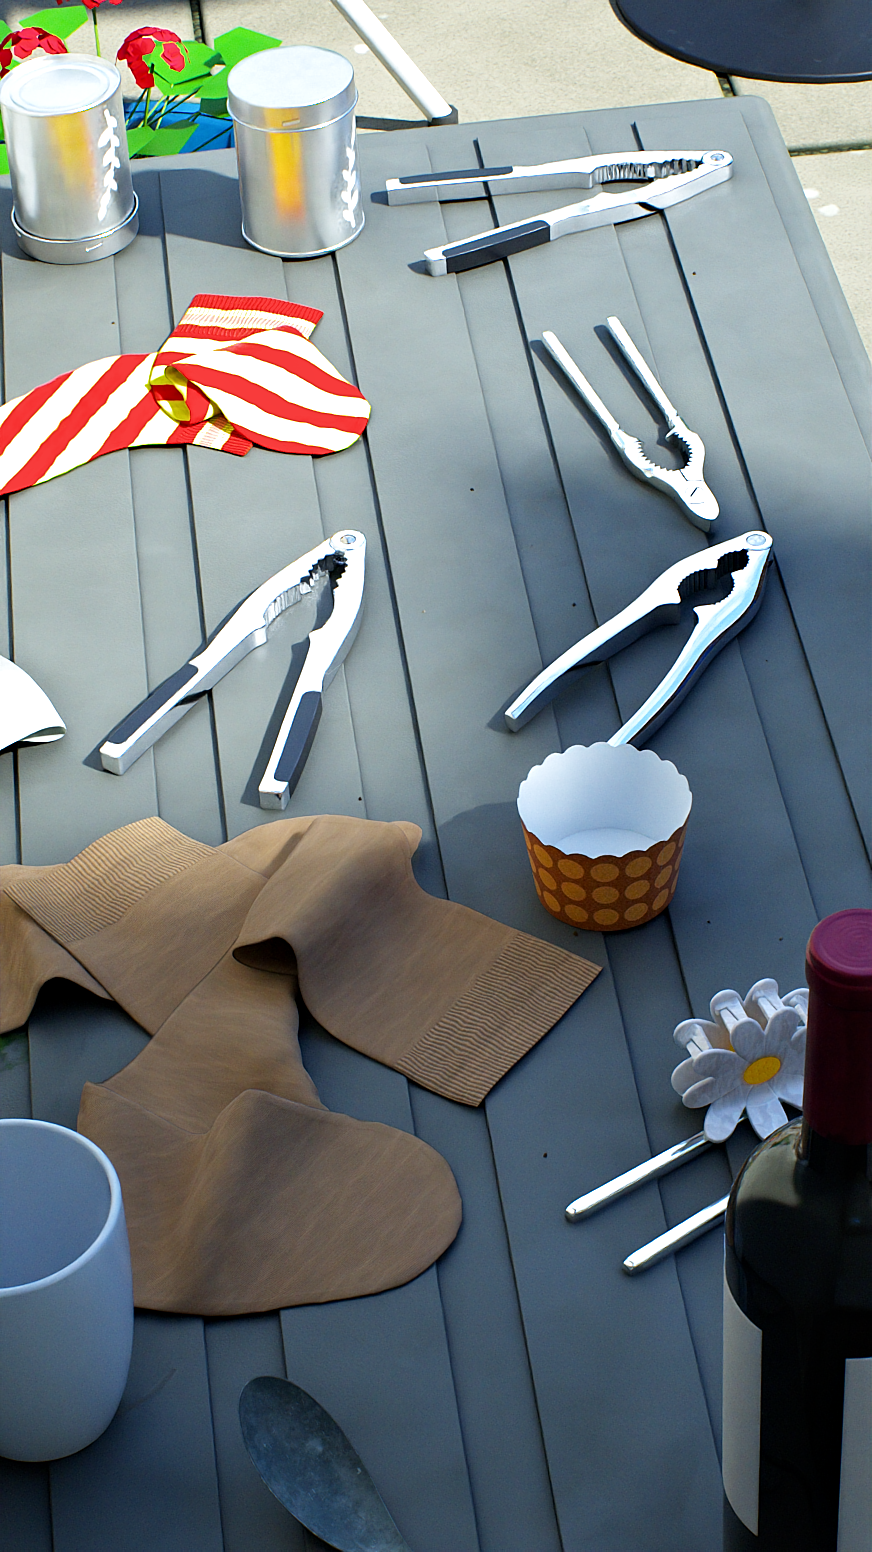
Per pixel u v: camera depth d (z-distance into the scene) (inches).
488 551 64.61
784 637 62.43
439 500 65.89
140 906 57.40
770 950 56.21
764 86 121.45
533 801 57.33
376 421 67.97
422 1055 54.78
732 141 75.34
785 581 63.46
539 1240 51.80
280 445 67.39
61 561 65.10
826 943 38.34
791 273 71.22
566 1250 51.62
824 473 65.91
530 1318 50.66
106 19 127.91
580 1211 51.96
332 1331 50.67
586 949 56.46
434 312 70.78
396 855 57.22
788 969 55.85
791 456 66.37
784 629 62.60
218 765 60.60
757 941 56.38
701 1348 50.20
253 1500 48.55
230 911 57.28
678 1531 47.59
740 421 67.33
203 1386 50.01
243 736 60.97
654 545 64.48
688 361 69.18
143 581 64.69
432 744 60.53
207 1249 51.27
